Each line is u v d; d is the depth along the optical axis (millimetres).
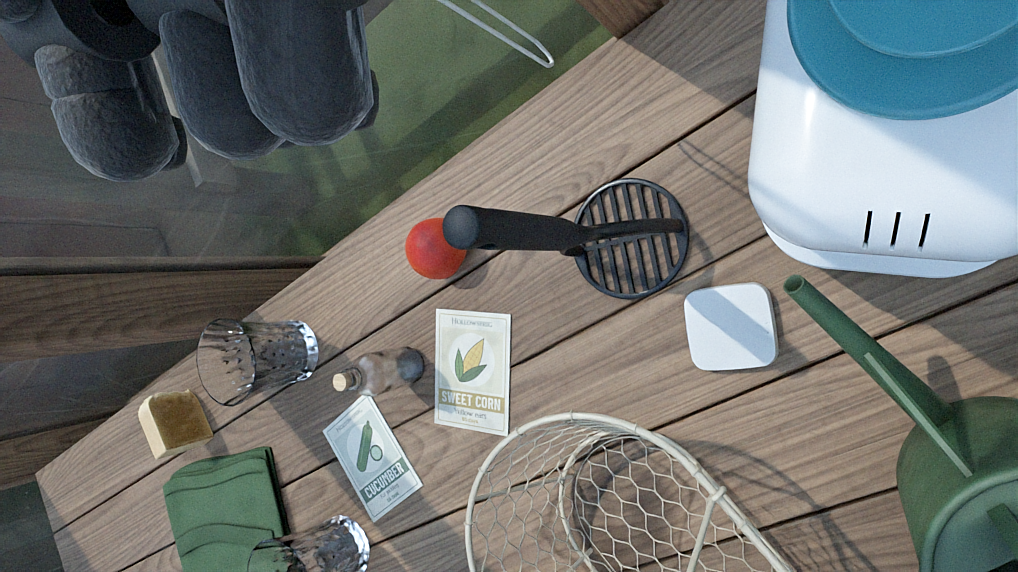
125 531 892
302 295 705
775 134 247
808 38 228
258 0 66
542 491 574
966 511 299
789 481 474
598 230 423
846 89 223
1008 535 273
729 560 498
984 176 211
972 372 417
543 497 574
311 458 711
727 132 482
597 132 532
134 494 877
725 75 481
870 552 451
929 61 211
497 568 601
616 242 524
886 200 227
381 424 657
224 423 780
